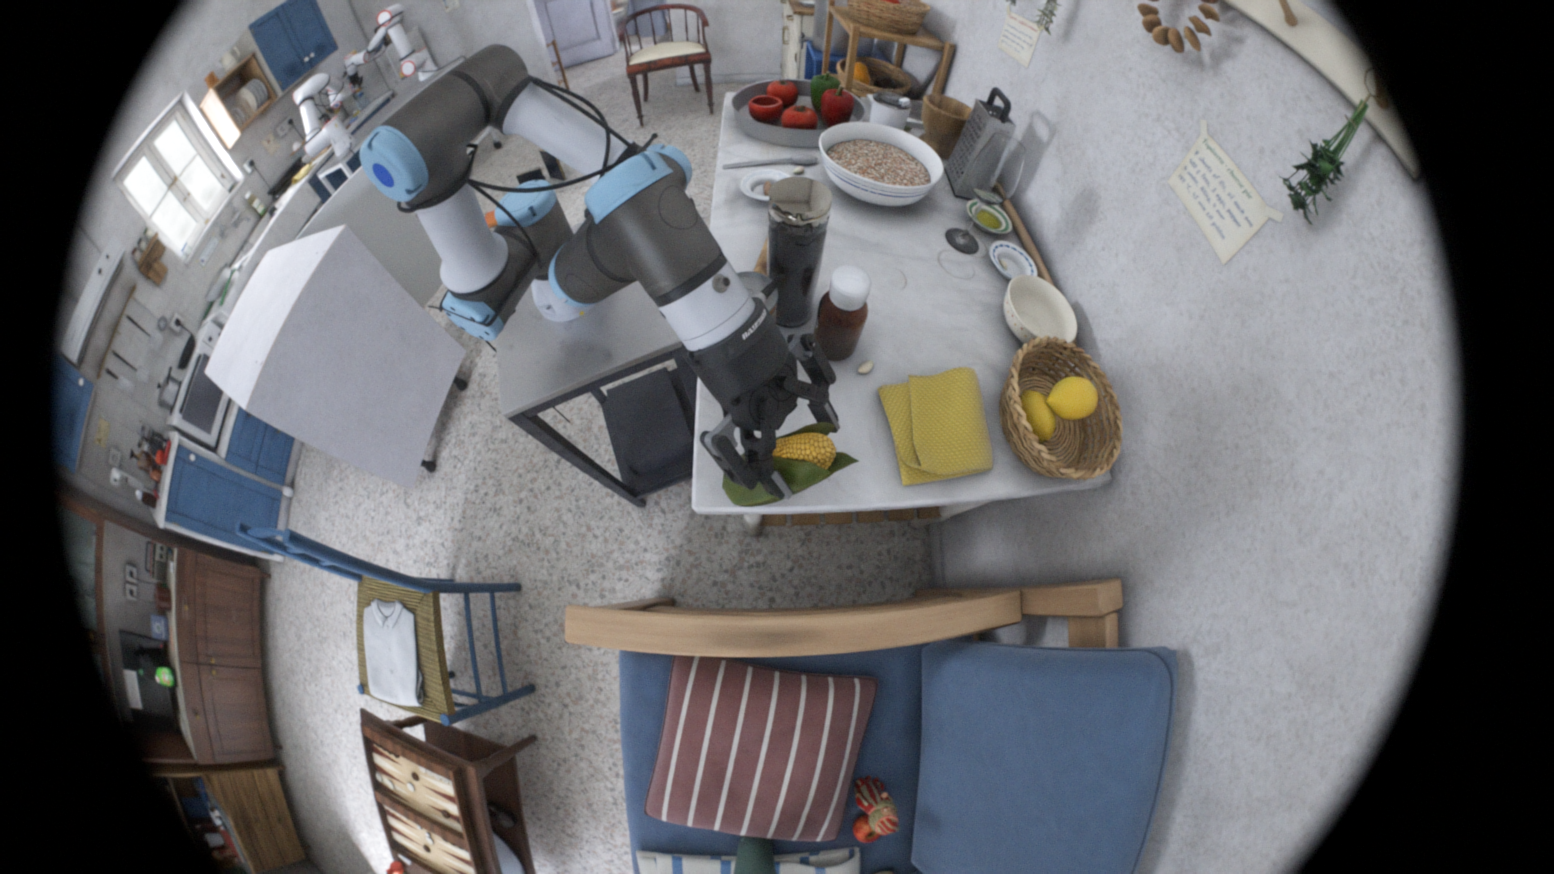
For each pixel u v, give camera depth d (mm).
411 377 1100
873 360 551
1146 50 222
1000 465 489
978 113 567
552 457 1327
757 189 693
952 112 719
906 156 678
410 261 1304
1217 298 260
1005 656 488
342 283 725
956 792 456
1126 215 395
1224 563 239
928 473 479
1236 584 212
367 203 963
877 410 521
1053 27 380
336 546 1136
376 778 472
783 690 623
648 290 267
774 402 326
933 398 497
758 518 868
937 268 623
